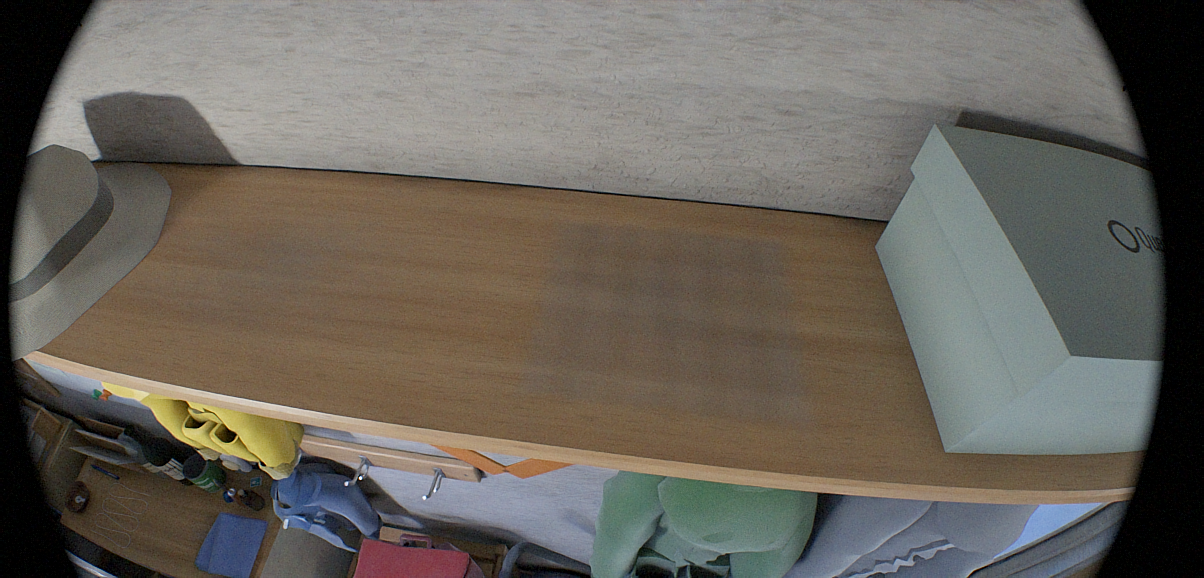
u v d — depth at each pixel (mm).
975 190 283
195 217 432
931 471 292
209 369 331
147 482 1296
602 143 418
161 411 761
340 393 323
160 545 1188
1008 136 323
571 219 432
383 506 1480
